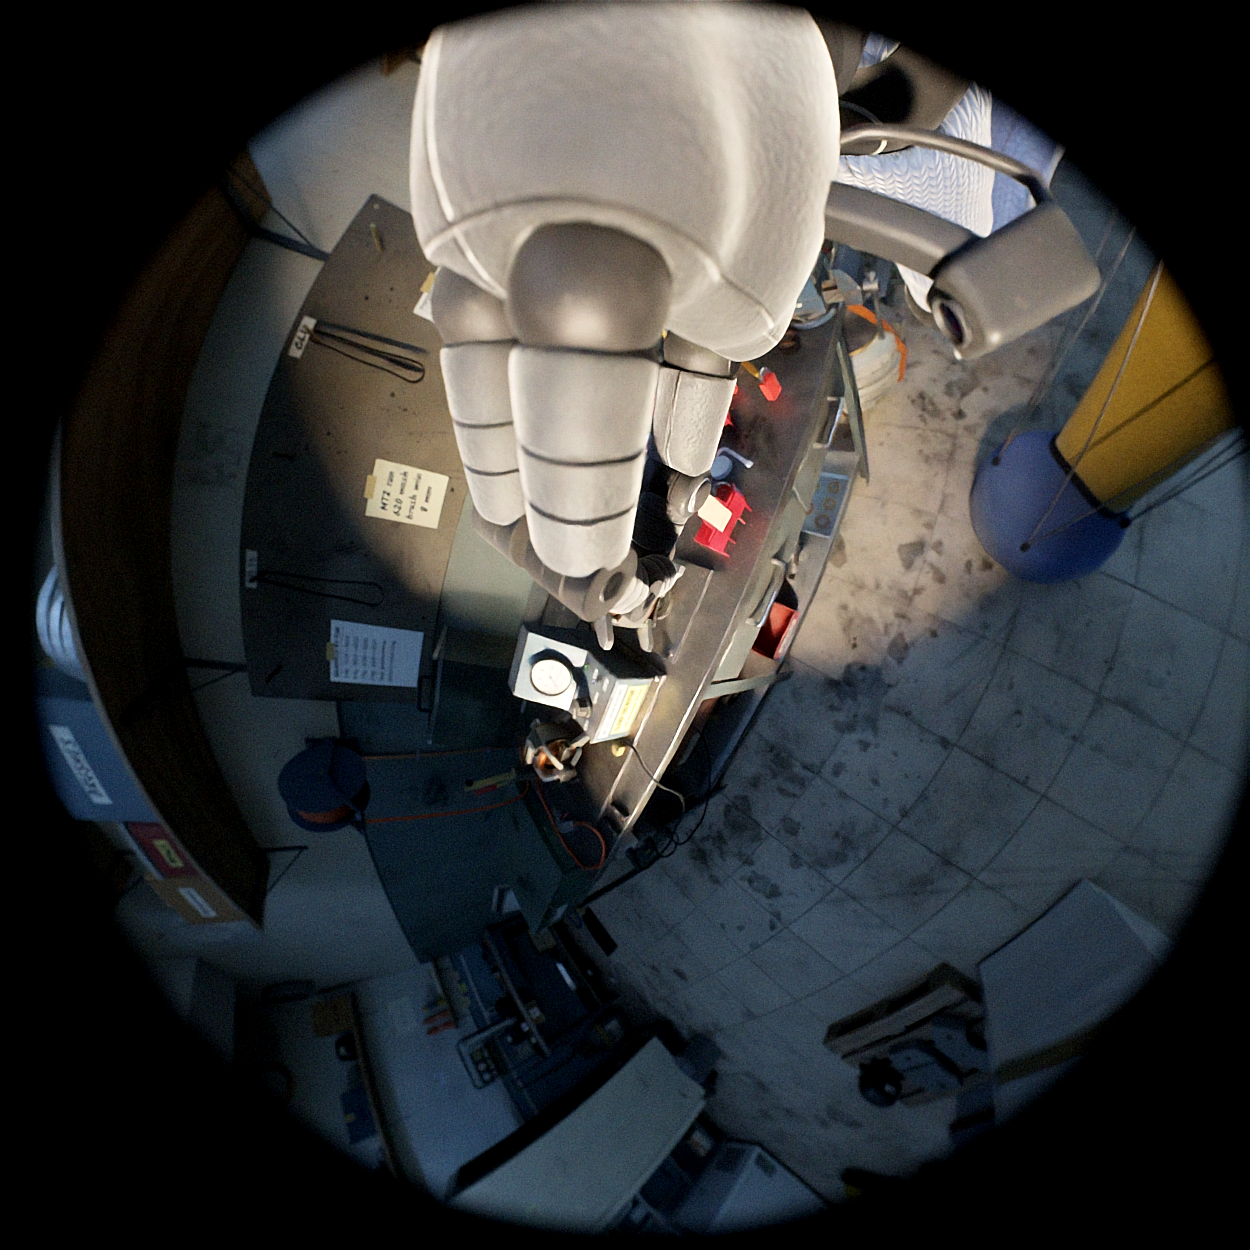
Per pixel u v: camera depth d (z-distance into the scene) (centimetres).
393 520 57.4
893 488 91.0
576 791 71.8
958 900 47.9
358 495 49.0
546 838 78.5
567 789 75.0
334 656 56.1
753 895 104.5
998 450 51.3
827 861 87.5
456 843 112.1
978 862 48.4
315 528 44.0
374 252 23.3
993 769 54.8
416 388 47.3
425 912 111.4
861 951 63.4
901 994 43.3
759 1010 78.1
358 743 67.8
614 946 157.3
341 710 61.7
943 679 73.7
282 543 39.0
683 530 58.4
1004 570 60.5
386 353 36.4
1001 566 61.3
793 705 113.4
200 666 27.7
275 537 37.4
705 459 10.6
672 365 7.9
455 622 81.2
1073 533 35.5
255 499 31.2
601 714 52.2
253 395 22.8
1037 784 42.3
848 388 59.5
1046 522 41.7
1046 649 48.1
